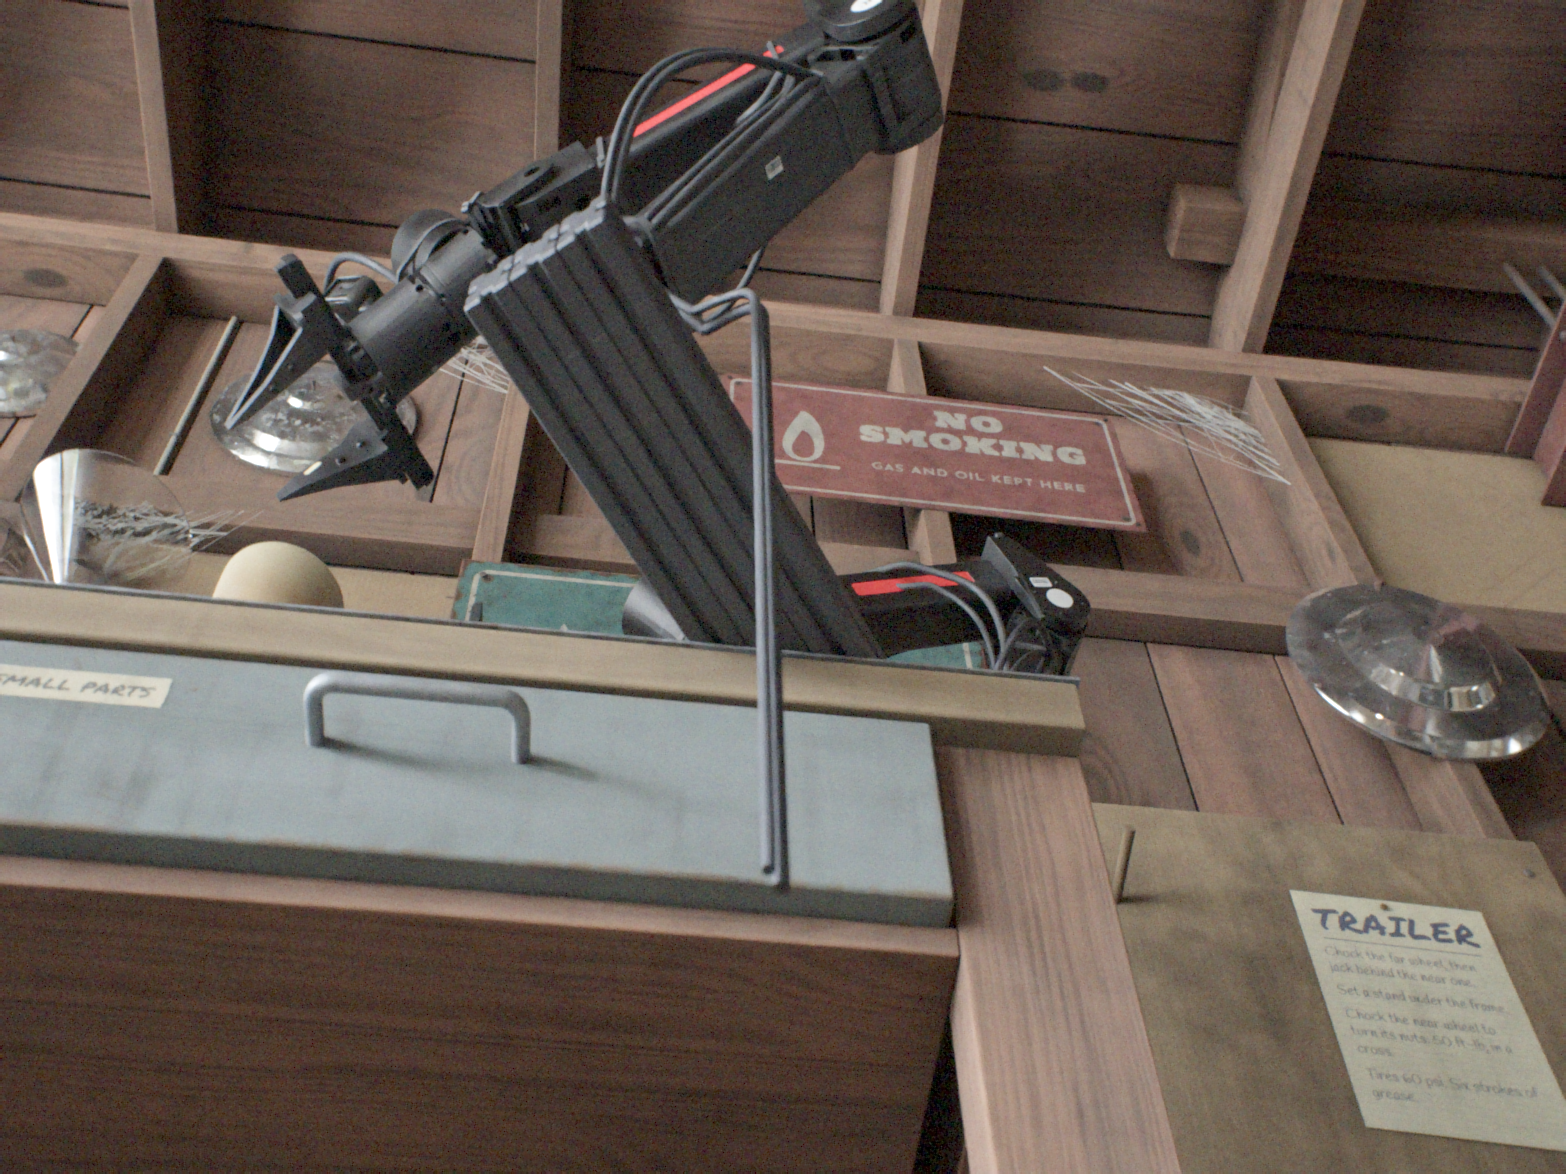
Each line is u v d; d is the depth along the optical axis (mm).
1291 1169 1472
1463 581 2446
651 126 1127
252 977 827
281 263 1051
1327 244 2813
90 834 801
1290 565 2444
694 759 887
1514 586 2451
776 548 701
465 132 2786
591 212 834
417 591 2131
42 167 2769
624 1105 882
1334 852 1803
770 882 824
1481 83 2849
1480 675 2042
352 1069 864
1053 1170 731
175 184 2598
